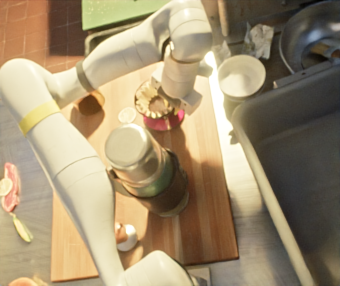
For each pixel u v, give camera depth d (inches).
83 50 95.50
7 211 39.81
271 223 33.75
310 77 31.07
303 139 35.98
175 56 25.75
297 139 36.11
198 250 32.60
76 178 23.08
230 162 36.85
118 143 24.11
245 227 34.11
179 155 36.53
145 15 63.70
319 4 38.18
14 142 43.58
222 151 37.49
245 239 33.70
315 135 35.87
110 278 21.35
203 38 24.25
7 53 101.07
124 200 35.95
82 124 40.46
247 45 40.84
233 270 32.90
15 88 25.56
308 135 36.03
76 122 40.73
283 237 26.73
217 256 32.06
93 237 22.21
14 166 42.19
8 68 26.10
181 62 26.36
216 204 33.84
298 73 31.59
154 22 25.35
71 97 28.22
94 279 35.28
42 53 98.22
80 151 24.05
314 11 38.77
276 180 35.01
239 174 36.18
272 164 35.69
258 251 33.06
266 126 34.77
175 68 27.90
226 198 33.85
